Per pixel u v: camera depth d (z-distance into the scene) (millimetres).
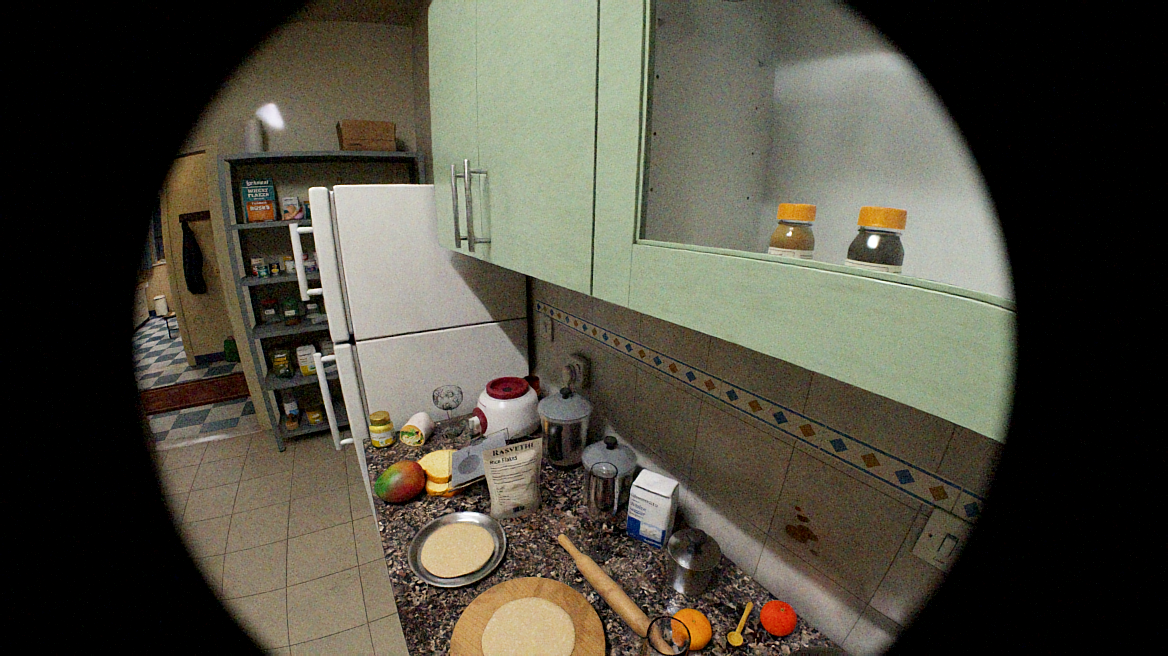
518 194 602
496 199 683
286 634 1271
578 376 1124
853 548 538
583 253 473
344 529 1857
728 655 569
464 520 859
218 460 2285
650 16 321
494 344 1350
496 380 1226
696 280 331
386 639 1333
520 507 873
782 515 646
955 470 408
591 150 424
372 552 1736
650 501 767
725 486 752
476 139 723
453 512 885
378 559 1703
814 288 245
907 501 464
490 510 896
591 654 549
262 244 2365
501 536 809
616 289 429
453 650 546
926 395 196
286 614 1361
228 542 1662
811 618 610
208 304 3736
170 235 3319
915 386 201
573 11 404
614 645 595
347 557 1693
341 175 2502
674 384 831
